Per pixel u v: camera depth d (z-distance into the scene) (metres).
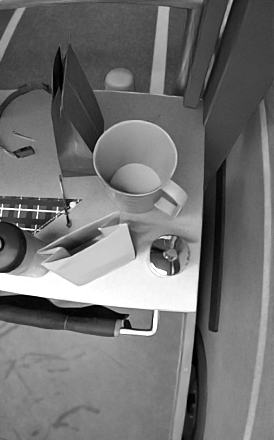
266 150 0.804
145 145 0.544
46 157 0.624
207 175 0.909
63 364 1.269
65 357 1.276
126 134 0.510
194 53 0.501
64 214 0.594
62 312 0.649
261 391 0.643
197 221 0.598
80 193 0.607
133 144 0.546
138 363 1.276
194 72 0.535
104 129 0.639
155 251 0.463
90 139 0.508
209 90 0.584
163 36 2.337
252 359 0.717
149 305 0.561
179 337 1.304
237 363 0.820
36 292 0.563
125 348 1.291
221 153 0.757
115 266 0.555
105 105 0.653
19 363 1.263
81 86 0.467
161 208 0.564
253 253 0.829
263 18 0.333
